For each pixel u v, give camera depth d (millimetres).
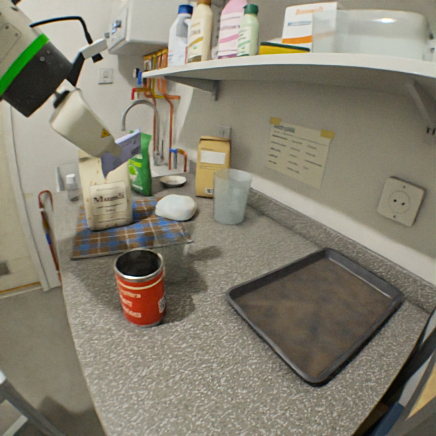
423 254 454
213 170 859
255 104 776
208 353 356
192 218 755
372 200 537
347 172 577
